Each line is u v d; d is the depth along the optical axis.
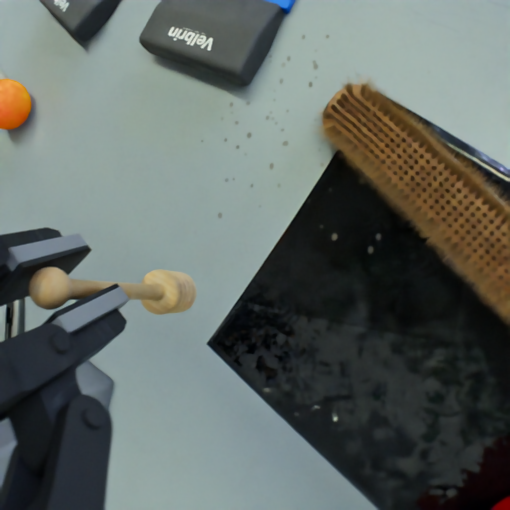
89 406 0.087
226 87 0.373
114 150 0.436
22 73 0.545
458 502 0.235
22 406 0.089
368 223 0.295
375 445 0.269
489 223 0.242
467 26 0.271
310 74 0.333
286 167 0.335
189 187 0.381
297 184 0.328
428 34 0.286
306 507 0.286
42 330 0.095
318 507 0.282
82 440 0.080
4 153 0.544
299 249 0.321
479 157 0.259
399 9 0.299
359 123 0.295
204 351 0.353
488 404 0.235
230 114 0.368
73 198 0.460
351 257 0.299
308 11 0.340
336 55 0.323
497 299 0.227
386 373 0.273
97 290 0.138
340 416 0.285
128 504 0.374
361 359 0.284
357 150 0.294
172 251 0.383
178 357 0.366
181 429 0.354
